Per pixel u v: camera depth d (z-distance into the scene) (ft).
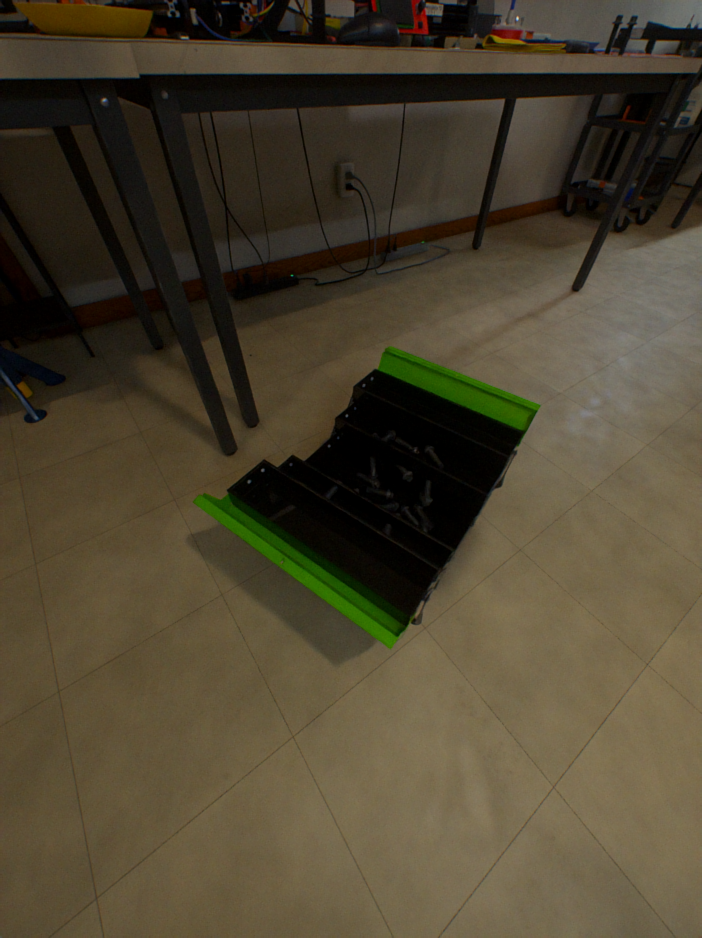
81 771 1.895
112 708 2.075
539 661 2.294
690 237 7.712
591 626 2.442
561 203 8.754
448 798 1.865
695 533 2.938
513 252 6.874
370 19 2.323
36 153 3.598
